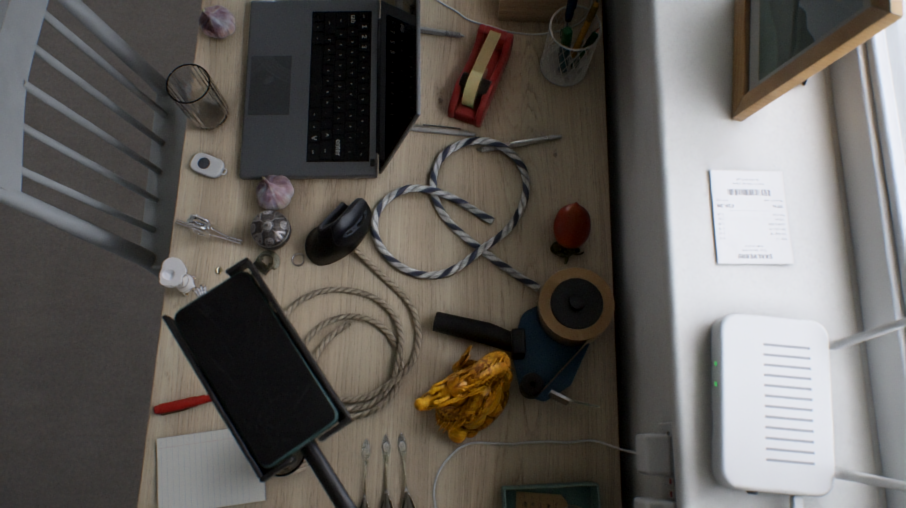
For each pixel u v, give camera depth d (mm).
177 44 1957
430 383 992
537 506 945
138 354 1734
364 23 1120
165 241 1337
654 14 795
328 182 1068
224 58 1121
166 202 1358
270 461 519
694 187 740
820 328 672
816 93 769
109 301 1768
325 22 1122
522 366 994
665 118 760
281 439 523
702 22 791
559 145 1087
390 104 1003
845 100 743
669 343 707
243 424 526
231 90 1106
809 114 763
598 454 969
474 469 962
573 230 989
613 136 1123
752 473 637
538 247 1045
